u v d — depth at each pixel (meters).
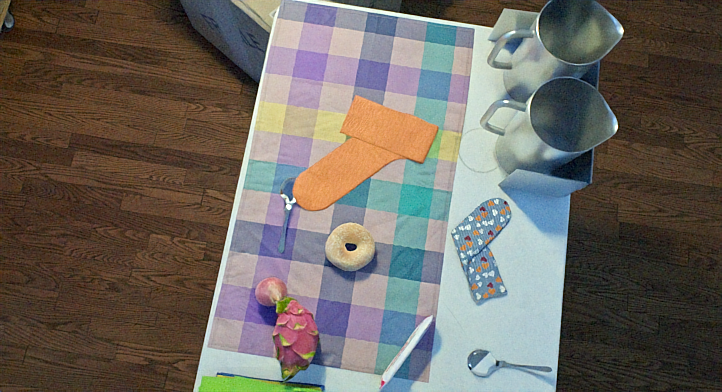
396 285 0.927
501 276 0.937
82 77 1.780
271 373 0.891
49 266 1.644
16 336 1.597
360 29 1.031
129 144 1.734
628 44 1.862
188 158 1.730
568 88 0.846
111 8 1.837
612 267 1.692
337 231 0.920
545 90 0.855
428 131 0.984
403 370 0.897
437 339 0.911
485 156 0.983
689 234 1.722
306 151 0.975
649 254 1.705
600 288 1.677
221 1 1.355
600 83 1.828
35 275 1.636
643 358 1.634
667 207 1.740
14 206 1.680
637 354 1.636
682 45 1.867
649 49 1.861
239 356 0.895
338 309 0.916
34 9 1.828
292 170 0.966
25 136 1.730
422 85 1.009
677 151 1.782
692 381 1.624
